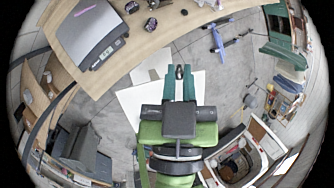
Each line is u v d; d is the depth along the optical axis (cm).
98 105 141.7
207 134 10.0
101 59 36.4
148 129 10.8
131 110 55.5
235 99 229.8
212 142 9.6
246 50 162.7
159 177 8.8
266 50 100.1
